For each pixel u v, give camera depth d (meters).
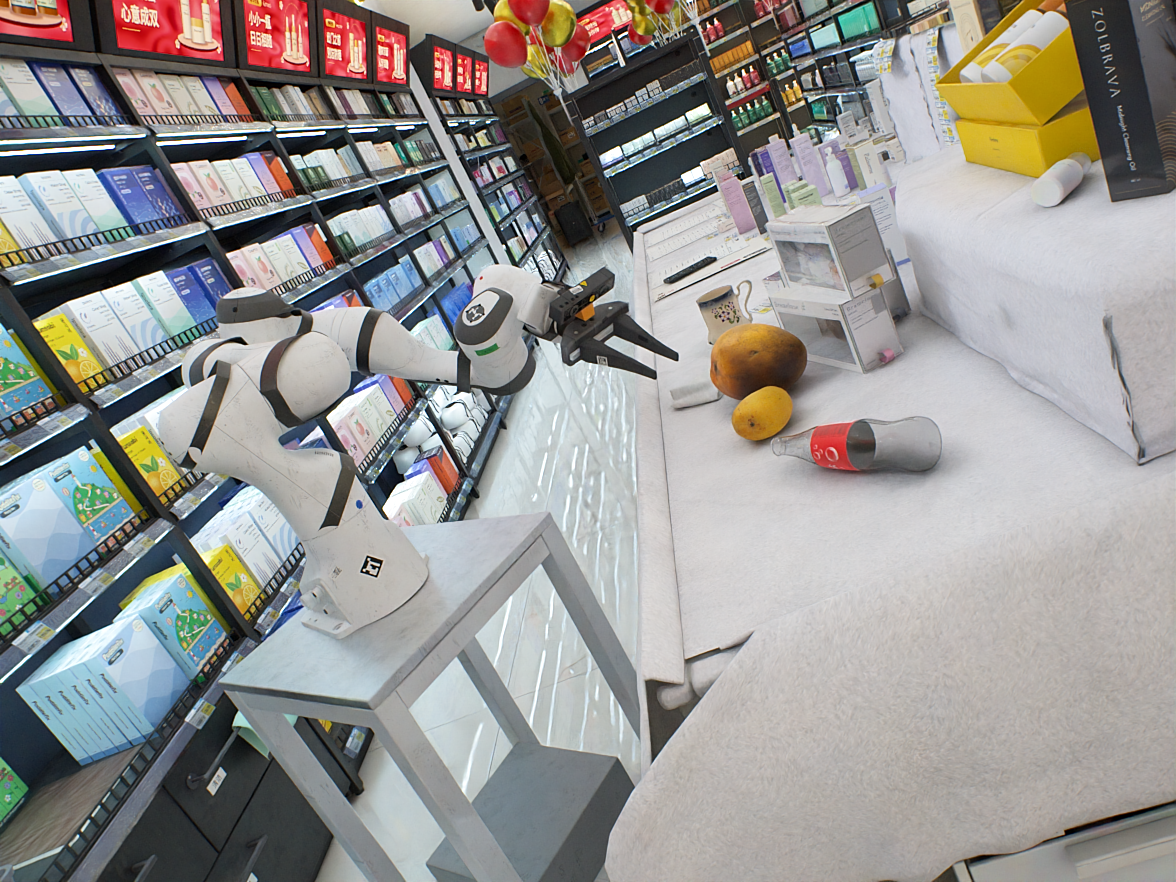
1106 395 0.764
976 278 0.990
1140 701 0.700
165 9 2.694
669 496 1.113
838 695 0.720
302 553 2.383
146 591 1.902
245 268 2.728
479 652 1.536
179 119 2.665
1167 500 0.664
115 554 1.720
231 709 1.853
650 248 3.013
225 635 1.969
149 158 2.842
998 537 0.689
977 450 0.879
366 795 2.158
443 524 1.381
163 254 2.573
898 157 2.466
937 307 1.219
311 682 1.070
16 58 2.053
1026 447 0.844
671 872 0.761
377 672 1.013
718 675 0.750
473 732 2.197
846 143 3.266
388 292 3.867
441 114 6.356
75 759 1.782
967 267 1.002
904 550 0.782
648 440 1.277
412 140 5.879
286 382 1.077
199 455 1.039
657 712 0.945
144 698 1.700
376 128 4.930
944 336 1.183
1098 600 0.679
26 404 1.690
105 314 2.010
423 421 3.835
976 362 1.065
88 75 2.328
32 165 2.250
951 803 0.756
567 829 1.278
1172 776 0.730
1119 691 0.697
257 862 1.750
